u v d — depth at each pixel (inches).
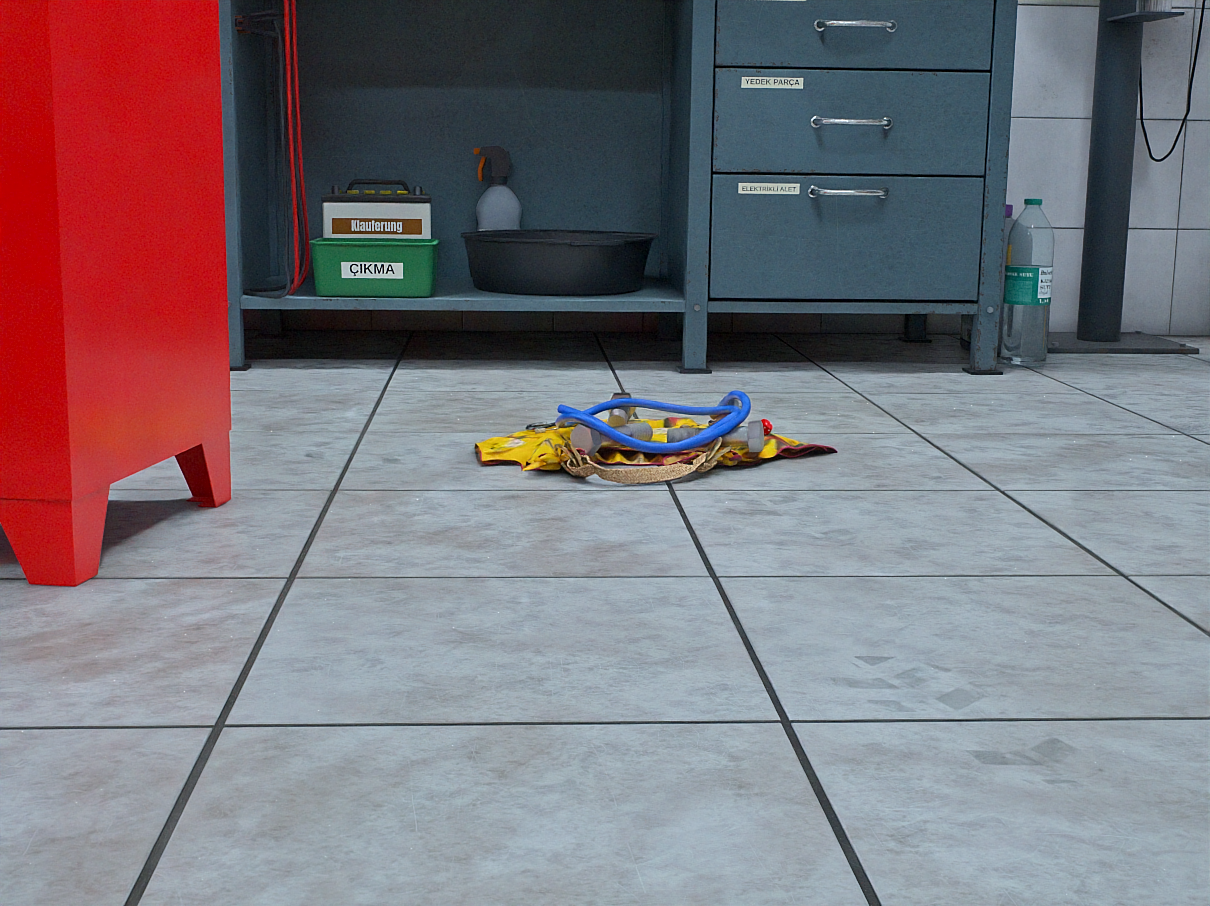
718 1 112.16
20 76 55.04
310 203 133.68
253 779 40.93
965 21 113.42
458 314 141.22
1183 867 36.58
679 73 126.31
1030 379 115.98
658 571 61.70
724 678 49.27
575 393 106.42
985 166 115.75
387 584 59.34
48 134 55.27
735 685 48.64
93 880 35.21
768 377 115.18
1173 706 47.30
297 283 115.83
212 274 69.65
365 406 99.91
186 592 57.93
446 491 75.53
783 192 114.89
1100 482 79.65
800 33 112.90
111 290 60.07
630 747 43.48
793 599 58.08
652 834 37.97
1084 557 64.73
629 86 133.44
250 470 79.78
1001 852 37.24
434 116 132.96
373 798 39.85
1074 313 144.47
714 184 114.52
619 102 133.63
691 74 113.03
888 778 41.56
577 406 101.06
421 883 35.29
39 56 54.81
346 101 132.31
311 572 60.88
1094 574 62.18
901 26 113.22
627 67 133.14
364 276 115.15
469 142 133.52
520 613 55.85
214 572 60.67
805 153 114.49
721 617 55.71
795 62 113.25
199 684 48.09
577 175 134.55
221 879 35.35
